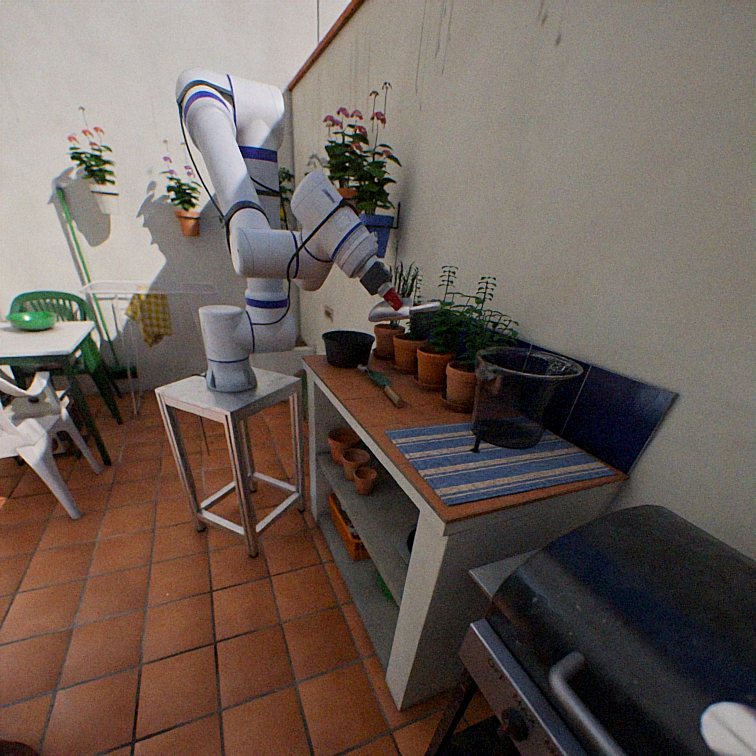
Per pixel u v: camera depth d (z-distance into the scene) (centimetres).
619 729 40.9
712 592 44.4
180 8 215.9
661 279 71.2
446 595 83.5
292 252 82.8
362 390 118.8
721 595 44.0
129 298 284.8
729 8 56.8
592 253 82.6
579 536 53.7
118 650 128.7
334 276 237.5
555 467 83.4
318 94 210.5
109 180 239.8
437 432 95.0
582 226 83.6
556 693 41.0
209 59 231.1
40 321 200.6
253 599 149.6
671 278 69.7
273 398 143.2
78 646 129.1
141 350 307.7
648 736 38.5
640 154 70.9
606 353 83.6
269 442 260.5
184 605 145.4
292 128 264.1
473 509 69.2
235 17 225.5
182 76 92.1
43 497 195.6
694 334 67.9
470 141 110.3
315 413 153.4
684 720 37.2
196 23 221.2
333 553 169.2
